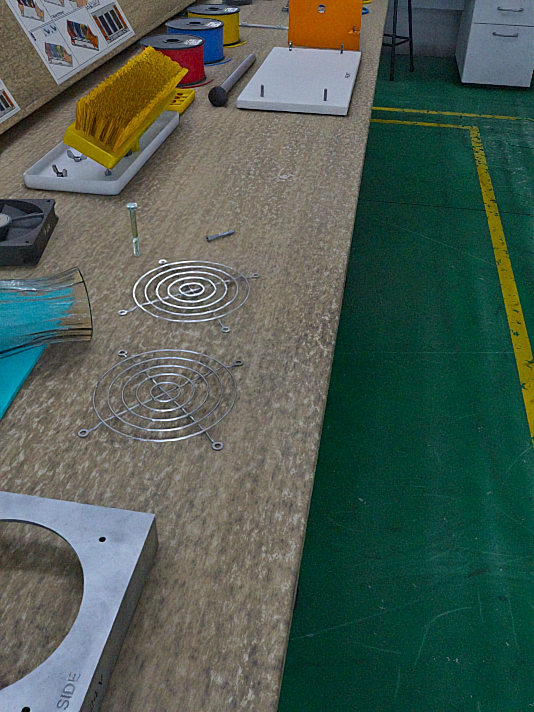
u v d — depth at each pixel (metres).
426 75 4.417
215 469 0.501
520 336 2.048
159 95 0.961
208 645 0.390
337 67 1.356
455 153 3.279
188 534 0.453
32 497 0.437
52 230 0.800
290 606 0.412
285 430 0.536
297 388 0.577
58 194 0.887
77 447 0.517
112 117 0.853
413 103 3.918
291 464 0.506
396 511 1.500
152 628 0.398
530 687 1.185
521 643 1.252
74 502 0.435
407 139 3.425
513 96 4.075
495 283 2.298
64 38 1.260
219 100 1.189
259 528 0.458
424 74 4.436
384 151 3.282
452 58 4.801
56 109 1.173
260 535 0.454
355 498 1.529
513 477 1.587
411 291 2.247
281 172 0.958
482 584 1.353
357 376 1.881
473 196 2.874
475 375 1.893
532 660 1.225
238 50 1.533
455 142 3.404
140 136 0.959
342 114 1.158
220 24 1.428
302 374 0.593
